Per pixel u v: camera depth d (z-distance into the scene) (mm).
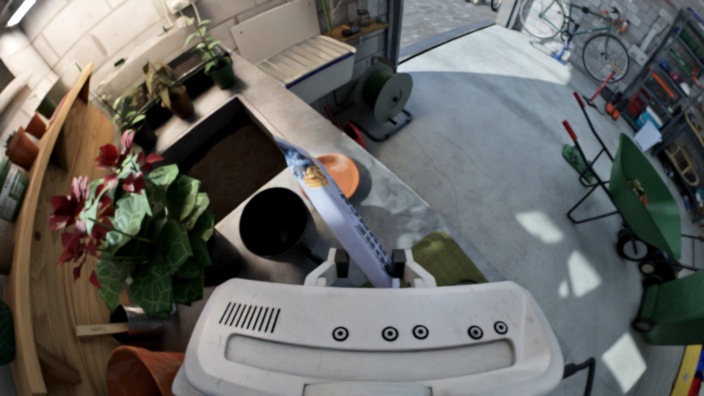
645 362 524
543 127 1505
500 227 1167
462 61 1918
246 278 298
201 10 543
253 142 492
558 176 1292
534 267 1044
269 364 80
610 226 1080
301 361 82
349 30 929
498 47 2121
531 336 75
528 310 88
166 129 464
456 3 2919
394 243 312
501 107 1603
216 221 415
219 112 485
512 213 1198
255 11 696
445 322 94
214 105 480
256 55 859
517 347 74
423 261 296
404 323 96
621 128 1547
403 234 317
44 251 131
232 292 114
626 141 783
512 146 1418
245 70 541
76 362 100
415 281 129
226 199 429
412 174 1347
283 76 1028
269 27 791
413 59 1923
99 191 84
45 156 128
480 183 1298
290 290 117
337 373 77
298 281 295
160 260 142
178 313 273
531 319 83
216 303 105
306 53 1019
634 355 604
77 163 286
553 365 56
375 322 98
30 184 94
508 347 77
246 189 435
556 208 1187
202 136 493
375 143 1463
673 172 1227
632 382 501
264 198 257
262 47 848
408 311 102
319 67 824
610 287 894
